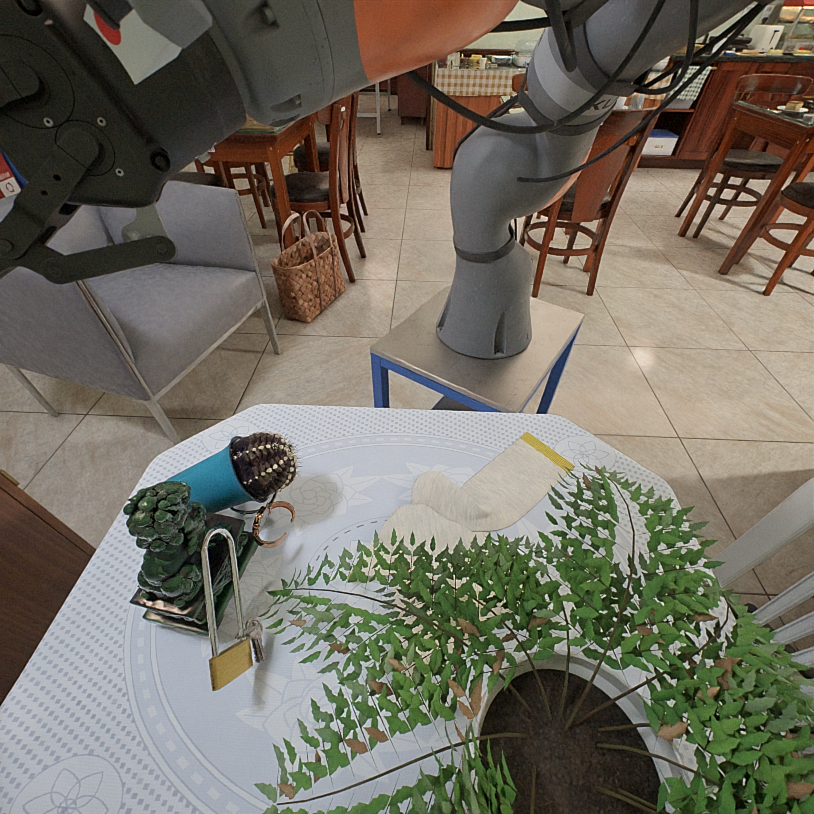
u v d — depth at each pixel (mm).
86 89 175
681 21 406
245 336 2019
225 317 1493
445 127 3778
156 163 195
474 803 205
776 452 1529
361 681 399
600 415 1657
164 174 199
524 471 575
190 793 341
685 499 1380
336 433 625
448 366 910
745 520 1326
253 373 1821
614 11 439
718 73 3532
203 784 345
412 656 285
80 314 1043
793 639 570
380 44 200
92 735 367
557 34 225
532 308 1085
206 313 1414
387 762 356
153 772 350
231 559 411
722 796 220
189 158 201
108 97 178
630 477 571
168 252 207
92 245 1458
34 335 1178
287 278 1926
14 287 1046
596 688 316
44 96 170
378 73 219
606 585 292
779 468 1476
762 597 1155
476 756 237
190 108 180
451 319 932
